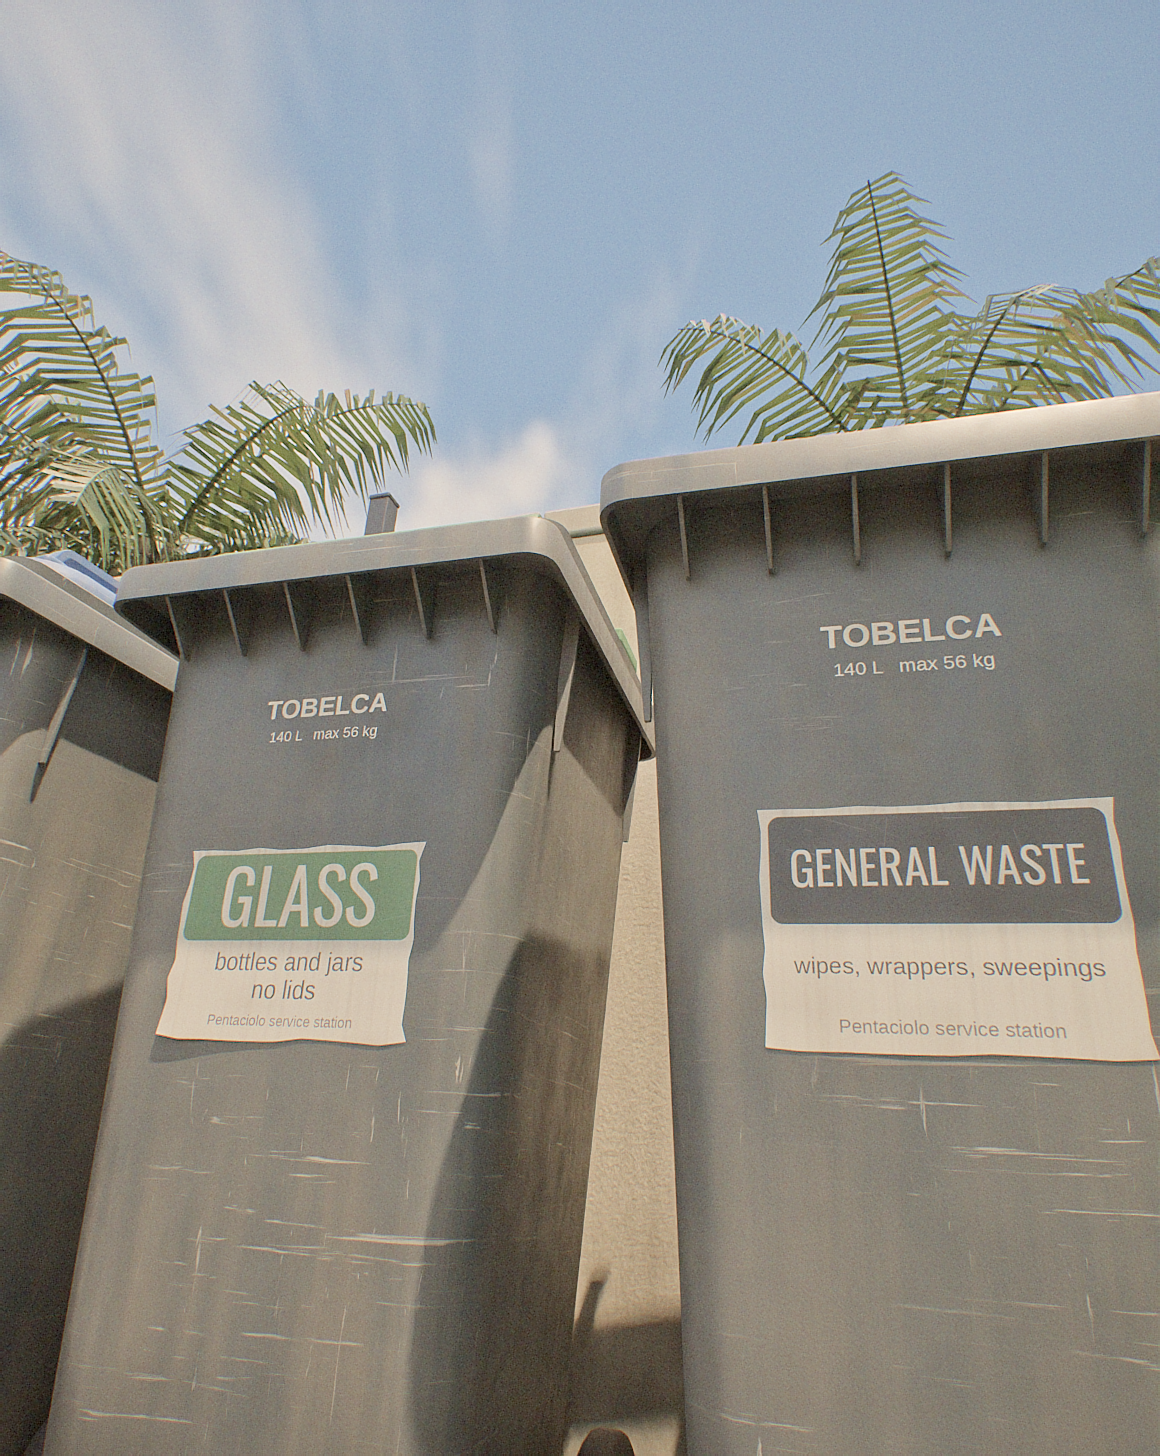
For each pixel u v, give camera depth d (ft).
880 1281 1.889
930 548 2.459
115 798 3.608
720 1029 2.153
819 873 2.219
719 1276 1.979
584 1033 3.258
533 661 2.941
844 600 2.467
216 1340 2.370
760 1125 2.052
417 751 2.855
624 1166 4.035
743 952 2.199
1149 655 2.214
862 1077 2.035
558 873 3.013
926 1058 2.017
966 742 2.246
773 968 2.166
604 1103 4.167
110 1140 2.663
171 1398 2.347
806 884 2.218
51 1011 3.306
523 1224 2.654
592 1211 4.001
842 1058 2.060
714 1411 1.904
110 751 3.600
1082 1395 1.741
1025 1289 1.823
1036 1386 1.763
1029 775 2.180
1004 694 2.266
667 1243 3.863
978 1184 1.907
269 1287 2.383
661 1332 3.740
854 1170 1.974
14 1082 3.165
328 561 2.962
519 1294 2.615
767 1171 2.015
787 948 2.175
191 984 2.762
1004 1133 1.928
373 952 2.645
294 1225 2.423
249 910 2.807
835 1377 1.849
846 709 2.355
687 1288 2.038
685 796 2.403
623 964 4.398
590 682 3.409
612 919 3.645
